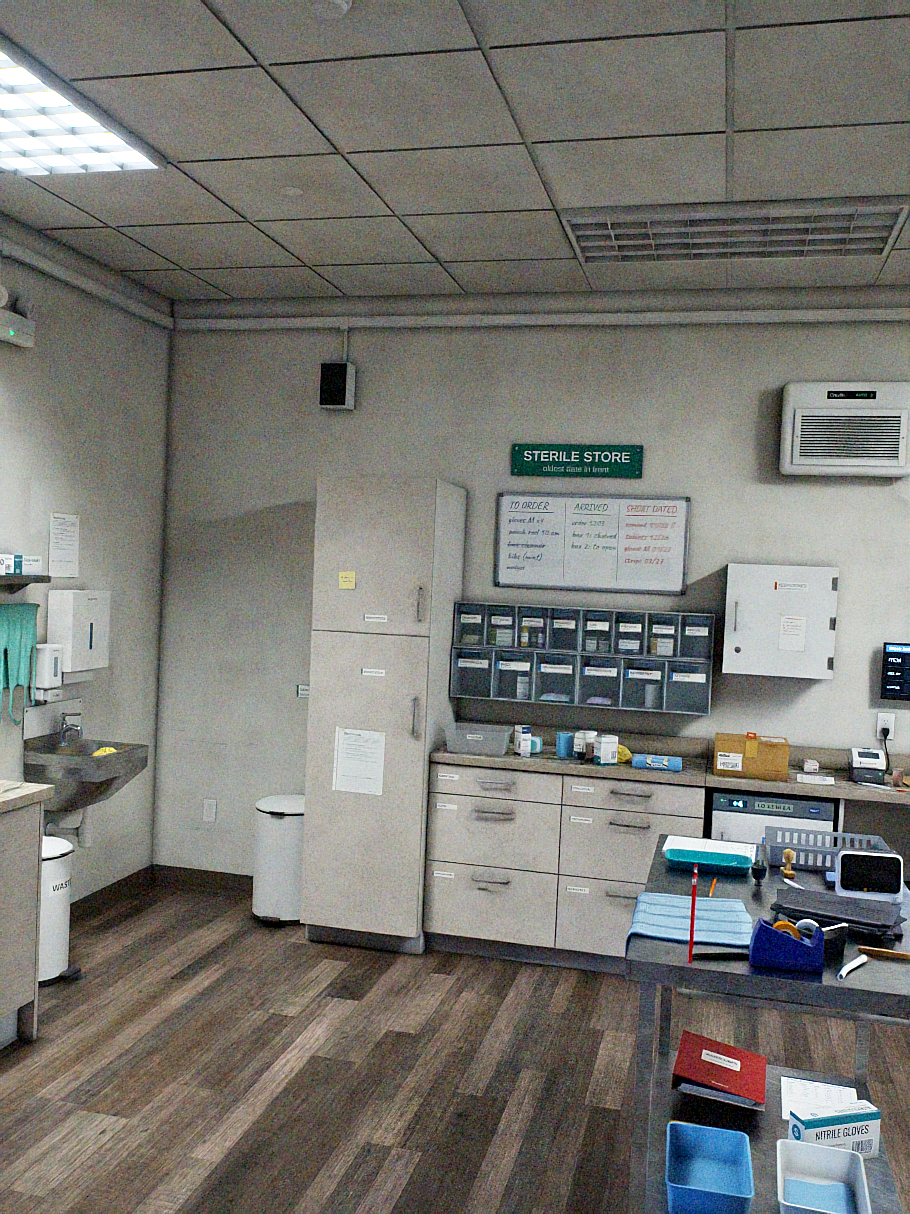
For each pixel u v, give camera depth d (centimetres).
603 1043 397.1
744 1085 311.6
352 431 534.7
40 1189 290.5
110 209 414.5
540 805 466.5
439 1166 310.3
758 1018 426.2
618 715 505.6
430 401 524.5
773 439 485.7
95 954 463.2
